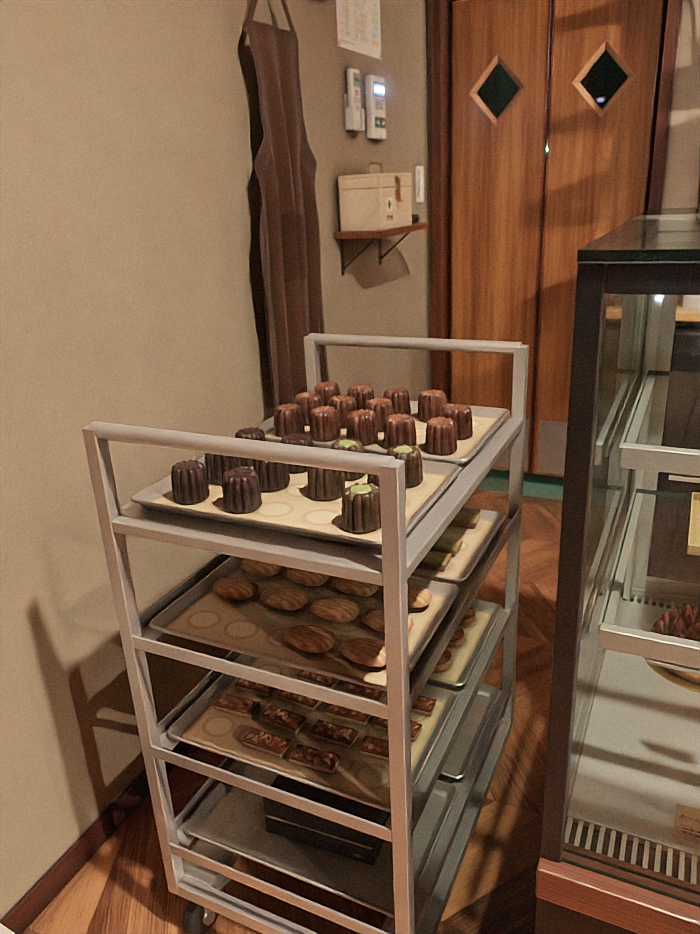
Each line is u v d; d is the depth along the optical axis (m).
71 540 1.289
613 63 6.822
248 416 1.762
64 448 1.250
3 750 1.205
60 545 1.267
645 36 2.287
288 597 1.091
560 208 2.565
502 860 1.368
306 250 1.808
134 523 0.961
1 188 1.083
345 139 2.053
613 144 2.427
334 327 2.124
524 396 1.283
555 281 2.657
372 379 2.419
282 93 1.646
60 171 1.177
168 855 1.191
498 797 1.508
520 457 1.324
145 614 1.087
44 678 1.268
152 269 1.398
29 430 1.179
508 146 2.569
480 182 2.652
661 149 2.311
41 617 1.246
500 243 2.695
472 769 1.320
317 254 1.810
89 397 1.289
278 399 1.747
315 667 0.969
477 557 1.203
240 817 1.243
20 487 1.176
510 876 1.336
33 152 1.127
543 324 2.728
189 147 1.455
